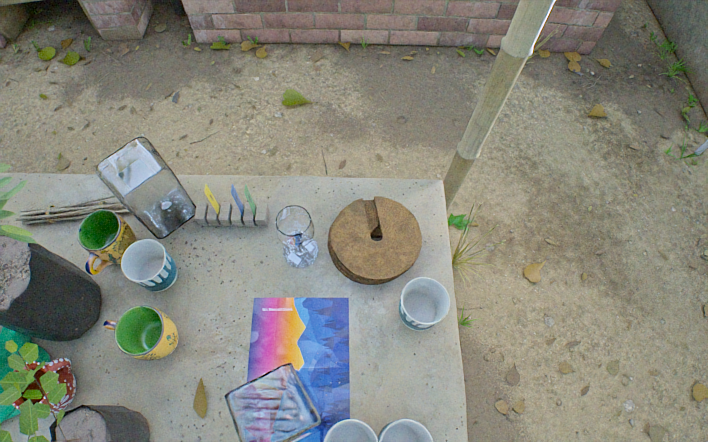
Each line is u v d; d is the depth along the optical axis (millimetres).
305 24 1834
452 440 665
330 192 873
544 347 1329
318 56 1898
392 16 1789
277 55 1911
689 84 1872
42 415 481
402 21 1811
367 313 759
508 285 1425
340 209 855
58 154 1667
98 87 1833
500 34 1856
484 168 1636
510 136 1706
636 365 1295
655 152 1685
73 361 715
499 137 1703
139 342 712
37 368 470
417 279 686
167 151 1670
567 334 1346
